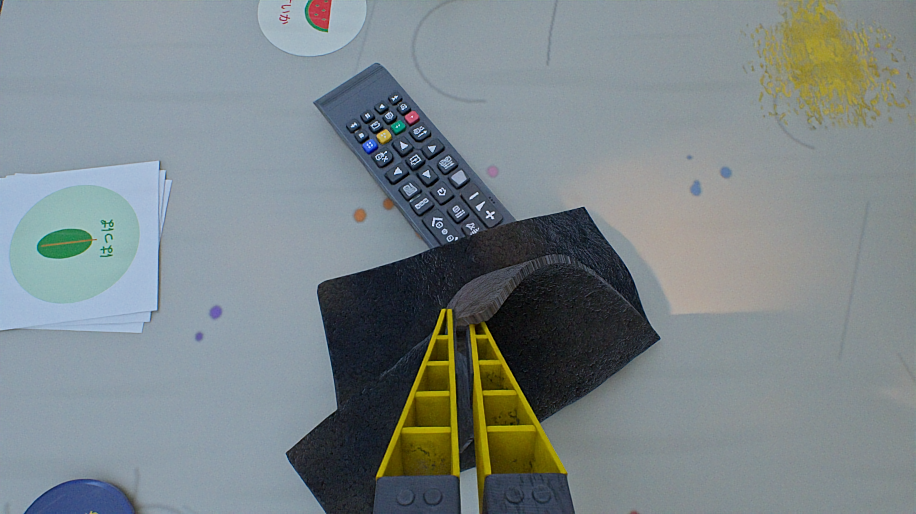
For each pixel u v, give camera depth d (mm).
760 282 301
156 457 272
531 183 316
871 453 277
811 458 275
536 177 317
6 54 335
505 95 332
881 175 320
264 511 265
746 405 282
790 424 280
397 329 286
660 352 289
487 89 333
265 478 270
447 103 330
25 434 274
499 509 127
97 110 325
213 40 340
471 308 194
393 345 285
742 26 348
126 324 290
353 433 264
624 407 281
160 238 304
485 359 196
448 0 351
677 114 329
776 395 284
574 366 262
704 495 270
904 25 349
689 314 295
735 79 337
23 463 270
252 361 285
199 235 304
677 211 312
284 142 321
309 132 323
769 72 338
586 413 280
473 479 271
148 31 341
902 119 330
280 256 302
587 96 332
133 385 281
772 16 350
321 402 280
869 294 300
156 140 320
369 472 257
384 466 137
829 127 328
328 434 263
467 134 324
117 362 284
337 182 314
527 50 341
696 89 334
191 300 294
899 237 309
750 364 288
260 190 312
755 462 275
